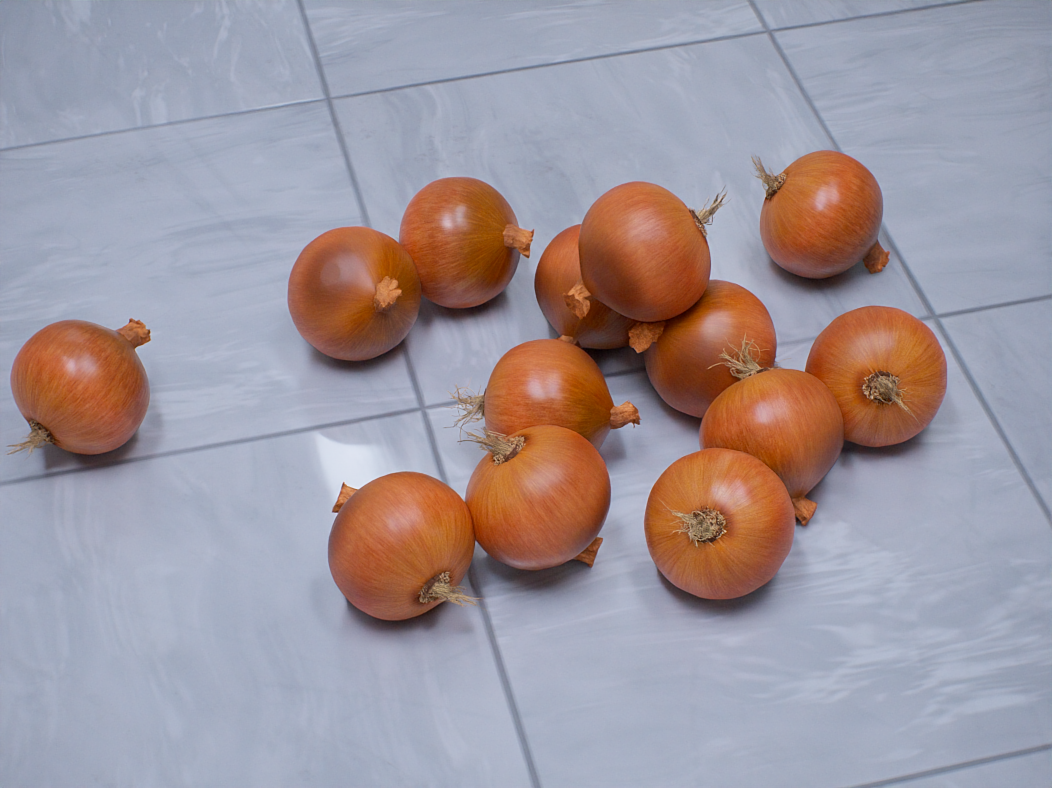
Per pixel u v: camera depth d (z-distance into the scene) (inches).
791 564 43.54
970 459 45.60
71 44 57.46
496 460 42.02
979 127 54.07
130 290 50.07
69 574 43.68
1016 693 41.04
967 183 52.43
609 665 41.73
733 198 52.16
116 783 39.88
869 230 48.34
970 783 39.54
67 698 41.36
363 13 58.26
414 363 48.08
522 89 55.58
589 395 43.89
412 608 41.63
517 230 47.80
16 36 57.79
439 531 41.10
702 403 45.25
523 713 40.92
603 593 43.07
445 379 47.69
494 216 47.82
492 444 42.10
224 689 41.46
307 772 40.00
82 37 57.69
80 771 40.10
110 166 53.53
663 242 43.51
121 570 43.74
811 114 54.58
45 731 40.79
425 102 55.24
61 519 44.80
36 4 58.91
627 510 44.71
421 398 47.26
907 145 53.58
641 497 44.97
